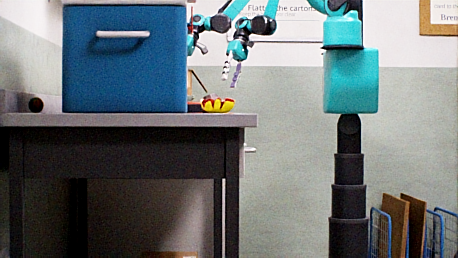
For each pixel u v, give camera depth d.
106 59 2.371
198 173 2.375
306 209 4.908
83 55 2.369
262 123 4.900
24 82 2.764
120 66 2.372
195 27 3.938
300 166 4.907
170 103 2.376
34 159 2.363
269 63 4.901
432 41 4.923
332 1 3.511
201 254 3.886
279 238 4.905
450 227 4.930
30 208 2.865
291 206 4.906
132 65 2.373
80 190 3.771
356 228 3.665
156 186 3.879
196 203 3.884
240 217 4.899
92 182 3.872
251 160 4.900
